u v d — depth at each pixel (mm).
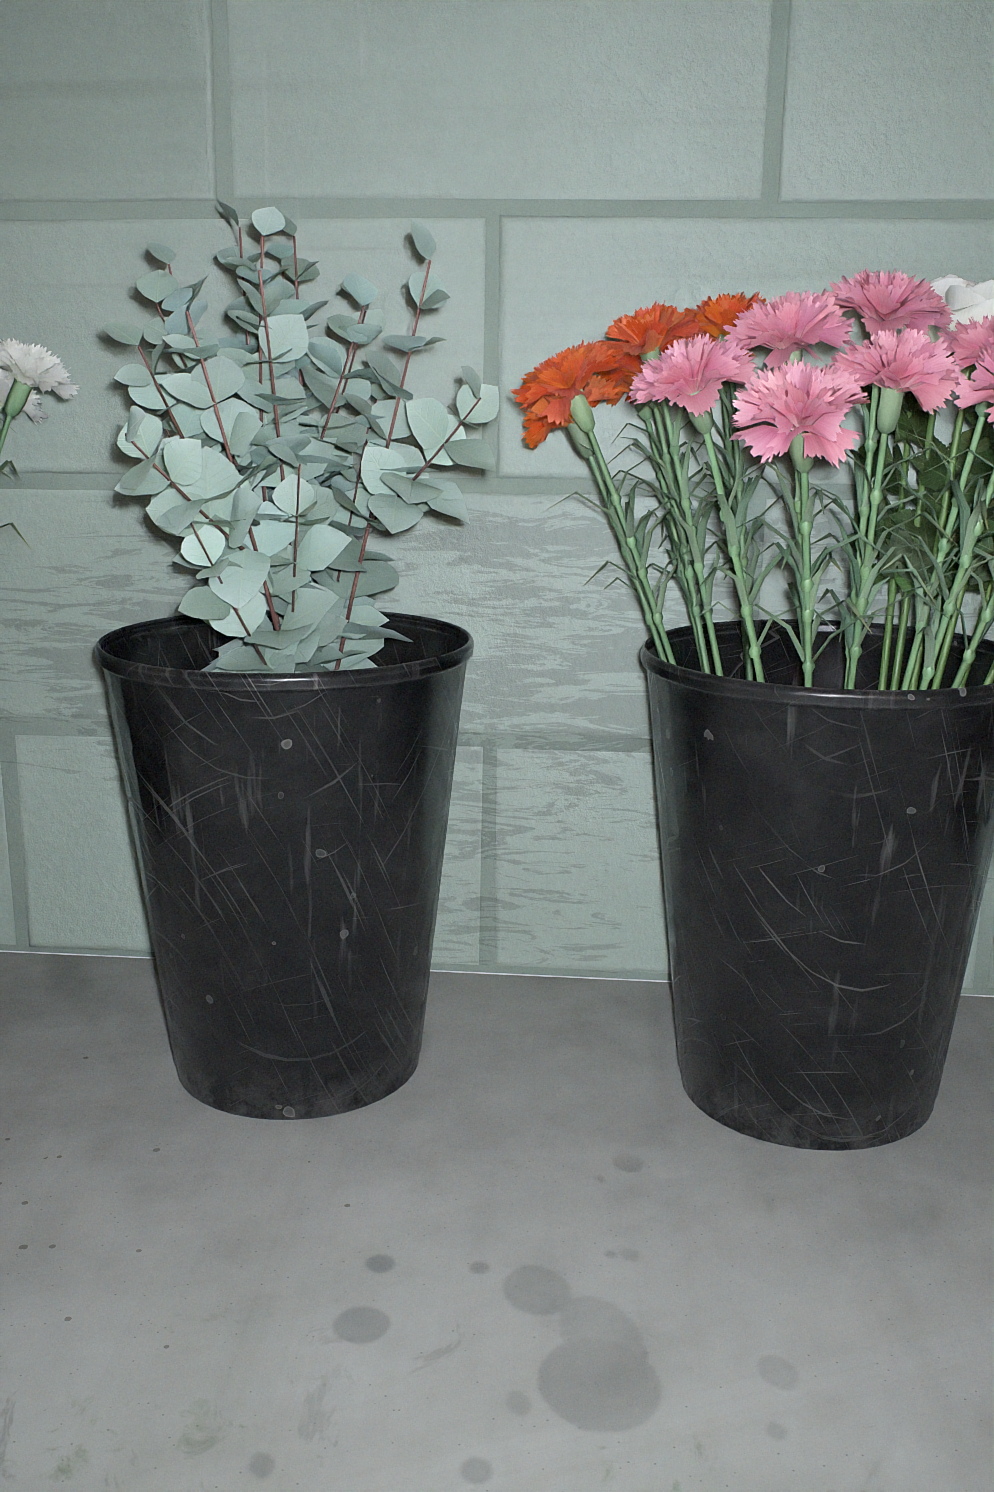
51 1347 717
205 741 848
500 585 1095
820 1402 683
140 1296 758
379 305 1054
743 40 988
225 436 762
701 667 994
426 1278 775
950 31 974
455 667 900
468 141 1021
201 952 905
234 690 828
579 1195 855
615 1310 750
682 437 1056
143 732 871
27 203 1061
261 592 865
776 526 1066
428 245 789
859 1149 909
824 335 742
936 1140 921
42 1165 883
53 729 1160
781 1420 671
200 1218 829
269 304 763
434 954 1176
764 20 984
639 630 1094
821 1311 750
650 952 1158
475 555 1092
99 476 1106
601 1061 1024
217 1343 721
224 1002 911
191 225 1053
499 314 1048
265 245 1051
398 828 898
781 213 1014
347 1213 835
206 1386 690
